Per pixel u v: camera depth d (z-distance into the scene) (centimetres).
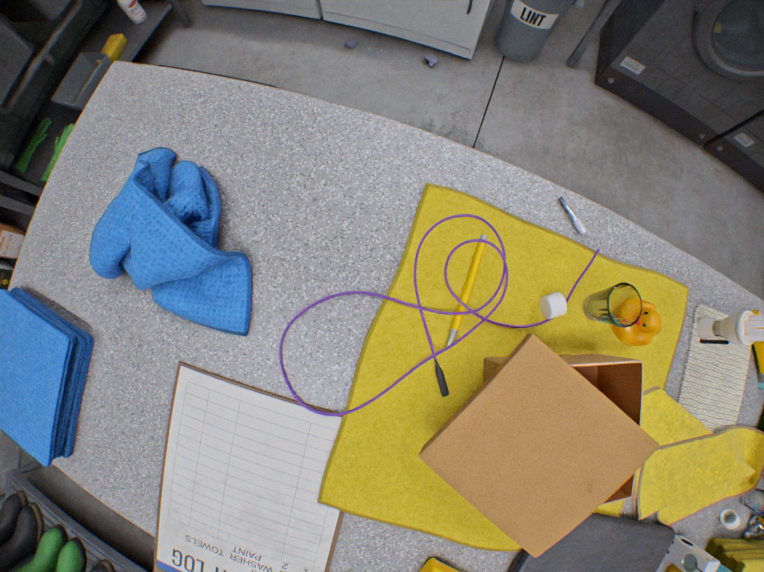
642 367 26.8
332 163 37.3
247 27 140.6
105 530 112.6
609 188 131.4
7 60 68.6
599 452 23.0
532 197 37.0
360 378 34.3
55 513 95.0
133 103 38.6
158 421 33.9
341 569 32.1
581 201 37.0
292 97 38.3
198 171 34.9
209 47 139.4
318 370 34.8
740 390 33.9
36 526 89.0
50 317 32.8
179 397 33.8
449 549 32.5
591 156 133.1
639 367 27.2
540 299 34.6
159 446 33.5
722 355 34.5
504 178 37.2
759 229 130.7
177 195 31.8
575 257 35.8
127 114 38.4
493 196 36.9
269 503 32.6
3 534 80.1
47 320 31.6
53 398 29.2
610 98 137.0
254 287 35.7
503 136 133.5
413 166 37.3
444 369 34.5
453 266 35.7
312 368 34.8
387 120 37.9
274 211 36.6
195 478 32.8
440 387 33.6
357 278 35.8
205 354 34.8
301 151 37.5
